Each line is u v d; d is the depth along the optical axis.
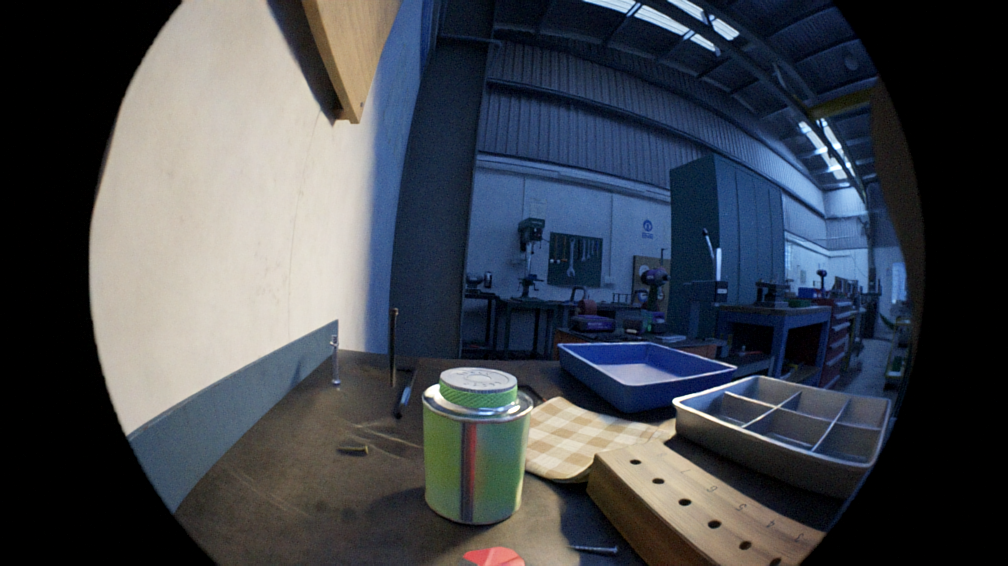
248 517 0.089
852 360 2.383
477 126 1.676
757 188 1.639
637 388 0.374
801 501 0.094
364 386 0.411
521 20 3.977
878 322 3.624
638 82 4.654
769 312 1.121
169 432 0.075
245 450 0.164
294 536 0.098
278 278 0.318
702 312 1.603
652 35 4.048
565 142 4.304
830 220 6.287
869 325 3.359
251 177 0.225
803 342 1.475
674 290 1.874
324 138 0.411
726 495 0.120
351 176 0.616
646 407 0.380
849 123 3.211
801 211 5.944
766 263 1.635
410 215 1.641
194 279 0.148
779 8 1.946
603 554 0.127
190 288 0.142
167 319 0.109
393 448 0.258
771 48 2.868
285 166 0.299
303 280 0.406
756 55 3.622
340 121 0.467
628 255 4.285
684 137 4.755
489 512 0.165
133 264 0.070
